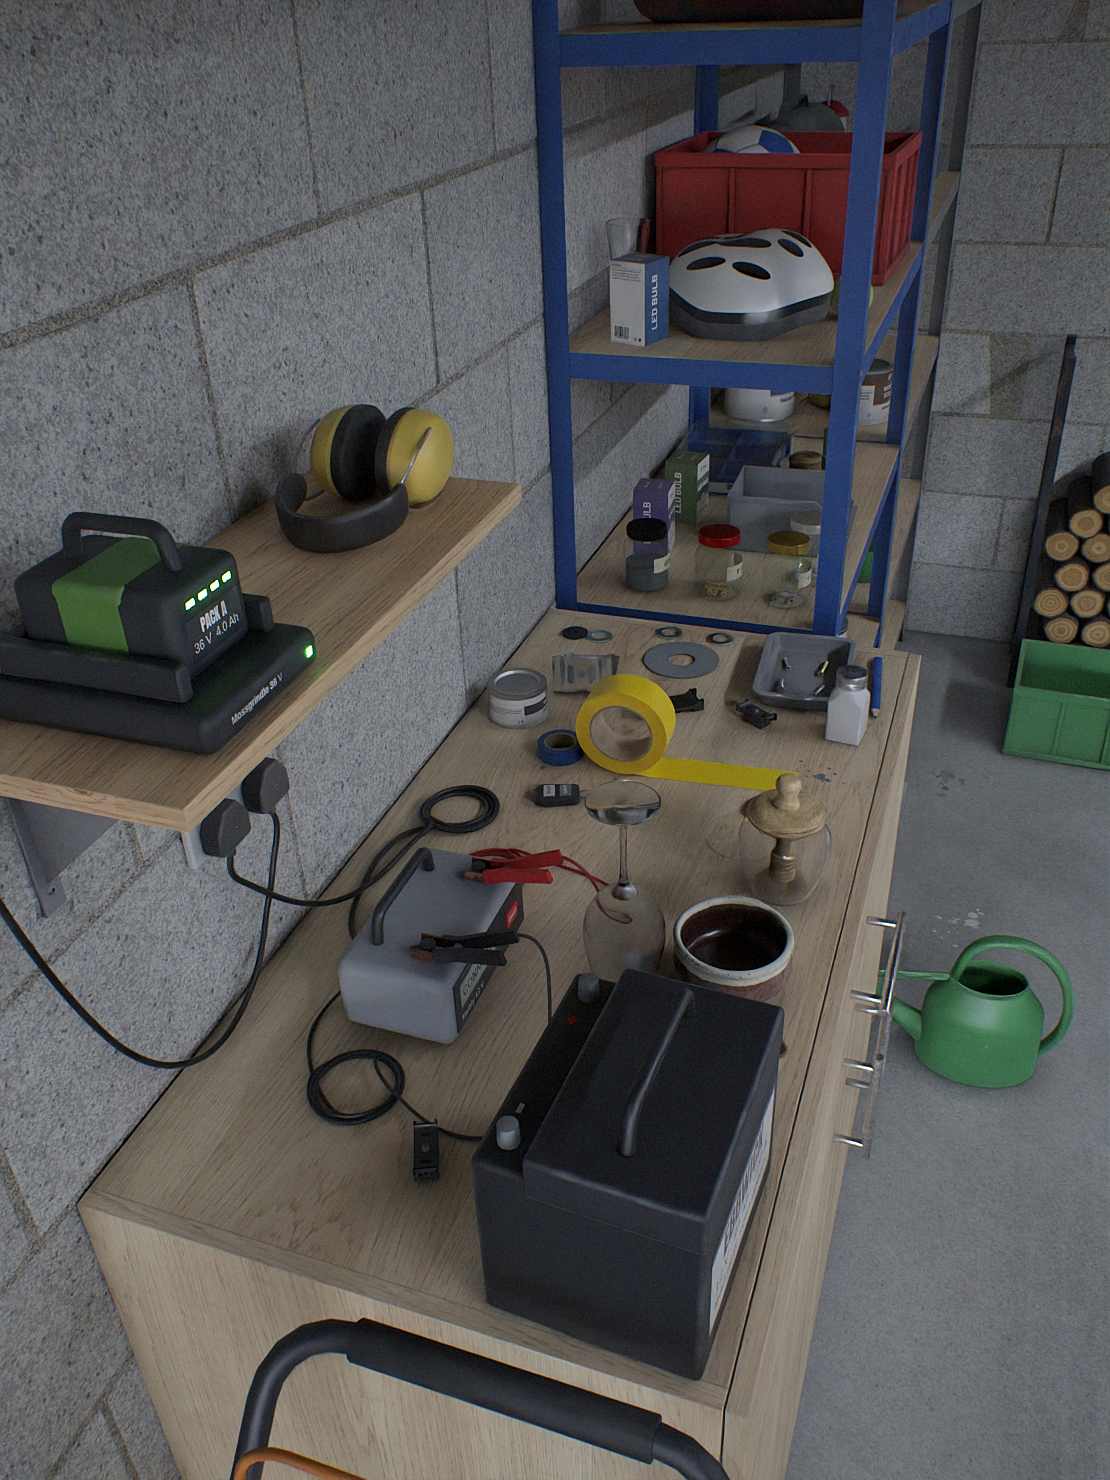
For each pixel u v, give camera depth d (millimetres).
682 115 2280
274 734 817
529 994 1242
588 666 1715
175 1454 1261
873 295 2003
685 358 1734
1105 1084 2261
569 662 1716
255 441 1135
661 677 1779
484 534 1106
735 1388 893
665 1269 837
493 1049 1180
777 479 2209
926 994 2276
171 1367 1155
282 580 1005
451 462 1130
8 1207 971
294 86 1107
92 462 933
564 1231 860
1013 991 2293
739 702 1710
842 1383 1809
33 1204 1000
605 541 2205
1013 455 3421
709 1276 842
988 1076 2246
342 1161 1076
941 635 3759
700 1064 903
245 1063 1178
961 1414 1763
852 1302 1916
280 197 1113
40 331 868
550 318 1768
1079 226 3081
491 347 1612
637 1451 793
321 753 1343
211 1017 1211
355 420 1107
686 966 1199
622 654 1843
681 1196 808
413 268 1372
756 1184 979
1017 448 3408
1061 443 3362
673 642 1862
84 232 889
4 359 836
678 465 2205
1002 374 3324
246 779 1176
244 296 1085
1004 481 3466
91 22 865
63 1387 1077
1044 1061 2313
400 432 1084
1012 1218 2031
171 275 992
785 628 1898
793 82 3088
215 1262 1019
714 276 1781
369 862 1436
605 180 1930
